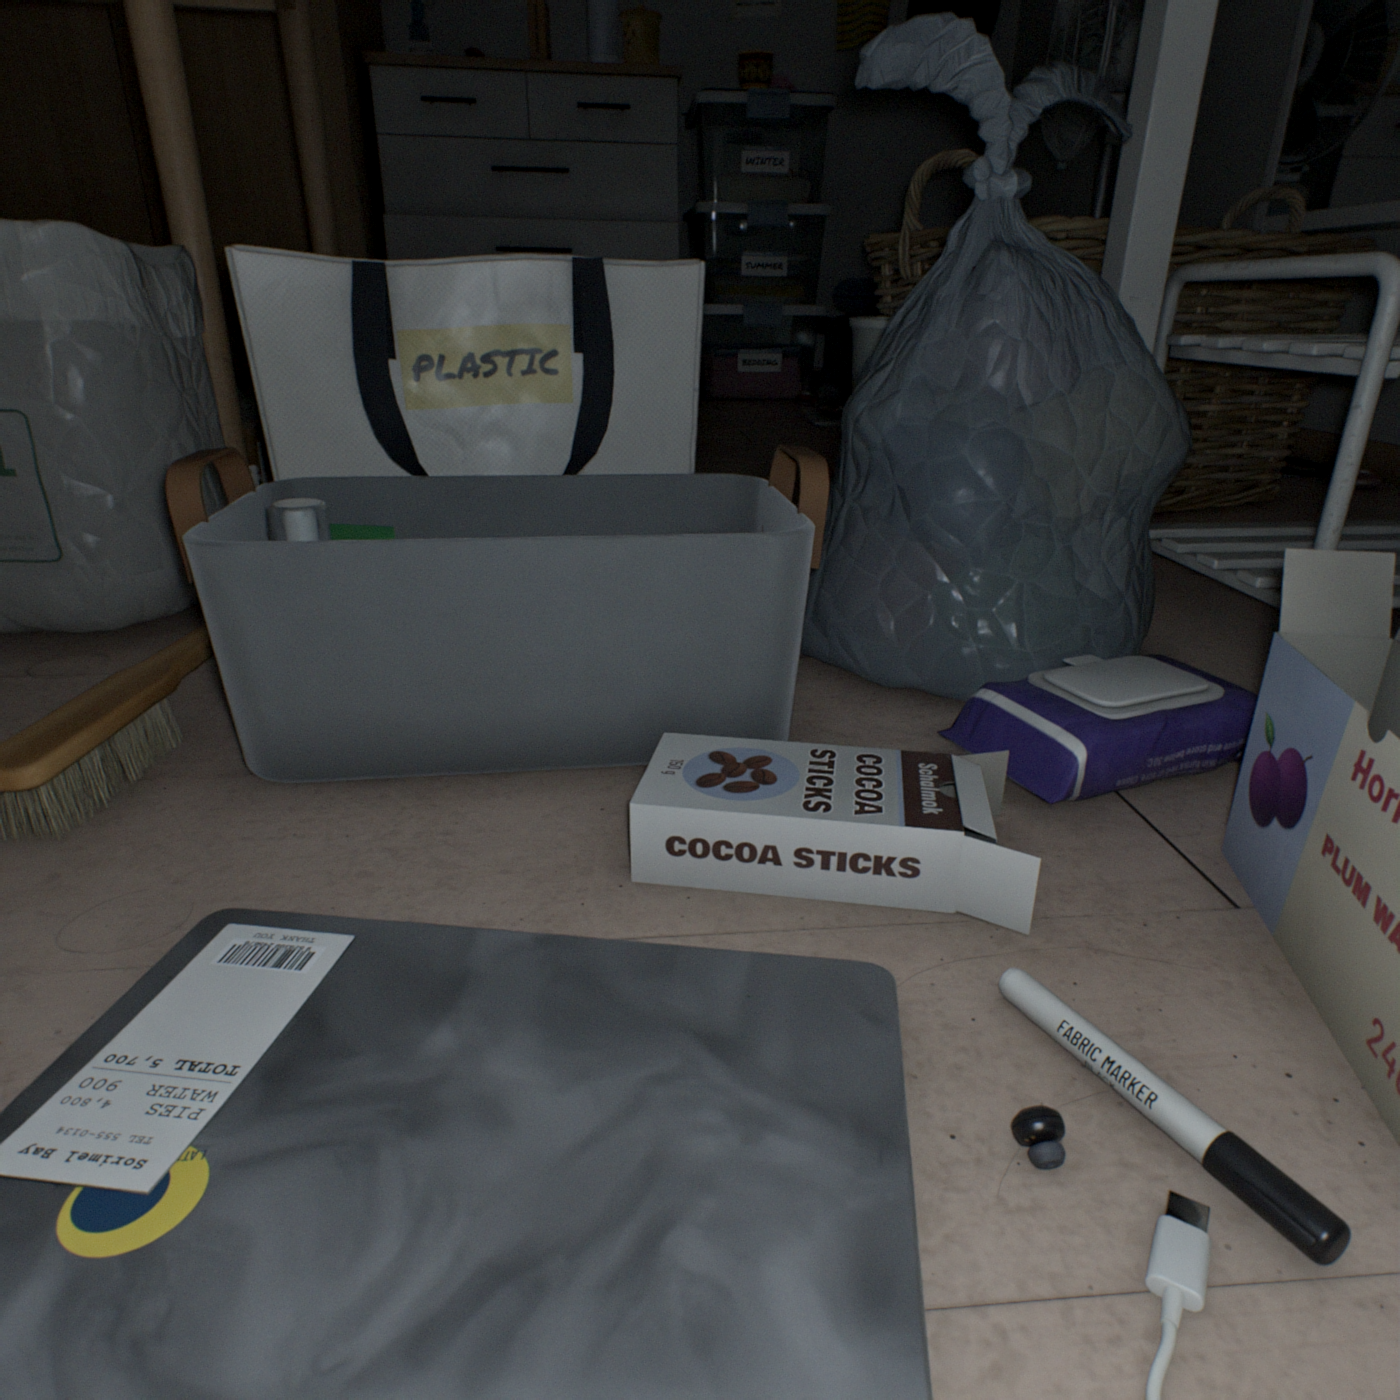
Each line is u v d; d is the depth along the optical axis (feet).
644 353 2.676
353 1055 1.168
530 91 8.276
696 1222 0.964
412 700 1.868
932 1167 1.094
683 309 2.669
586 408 2.496
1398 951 1.163
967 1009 1.336
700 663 1.918
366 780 1.940
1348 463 2.409
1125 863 1.689
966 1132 1.140
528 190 8.547
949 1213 1.040
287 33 4.313
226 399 3.313
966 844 1.488
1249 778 1.632
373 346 2.404
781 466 2.270
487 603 1.806
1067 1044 1.244
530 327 2.582
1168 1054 1.264
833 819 1.517
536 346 2.599
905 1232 0.957
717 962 1.336
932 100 9.903
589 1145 1.048
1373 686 1.581
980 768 1.715
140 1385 0.822
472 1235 0.949
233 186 7.895
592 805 1.855
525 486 2.384
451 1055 1.169
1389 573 1.554
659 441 2.787
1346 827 1.304
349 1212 0.972
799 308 8.821
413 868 1.645
